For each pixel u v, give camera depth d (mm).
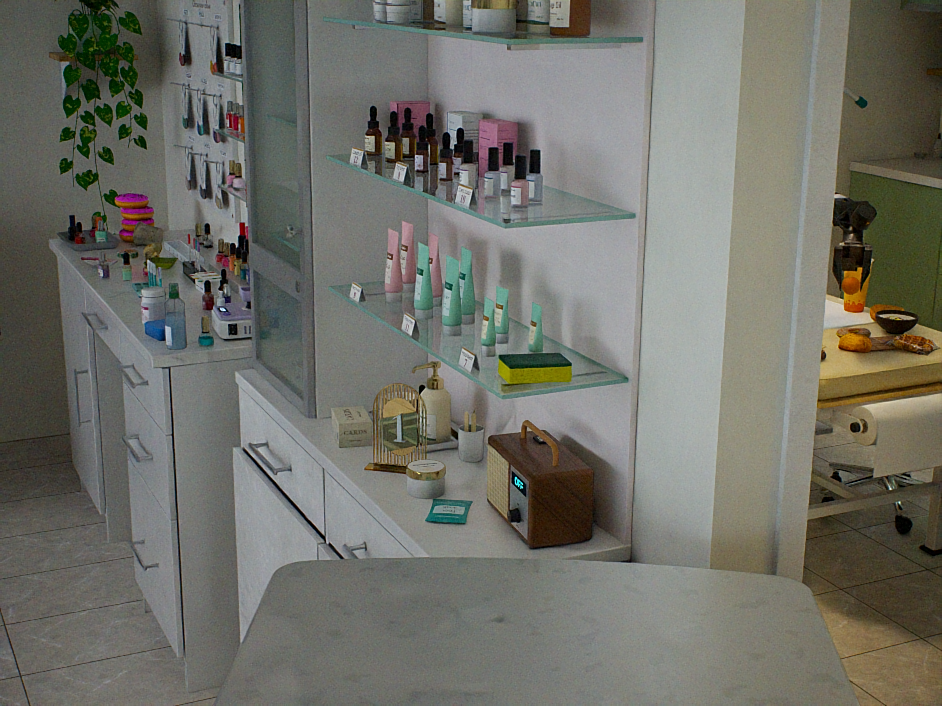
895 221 6052
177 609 3351
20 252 4803
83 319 4129
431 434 2628
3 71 4627
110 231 4918
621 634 1681
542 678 1576
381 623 1703
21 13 4605
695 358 1994
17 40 4621
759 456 2007
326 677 1574
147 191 4938
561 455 2242
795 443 2014
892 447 3698
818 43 1849
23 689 3430
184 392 3216
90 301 3979
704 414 1988
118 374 4161
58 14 4656
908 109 6348
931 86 6372
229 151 4076
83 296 4083
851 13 6070
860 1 6074
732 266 1898
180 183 4764
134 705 3362
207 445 3274
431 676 1578
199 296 3723
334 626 1694
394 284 2589
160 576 3471
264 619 1710
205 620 3390
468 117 2441
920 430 3727
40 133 4730
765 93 1847
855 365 3828
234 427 3292
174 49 4631
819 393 3729
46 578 4043
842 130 6215
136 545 3734
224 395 3260
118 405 4186
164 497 3315
